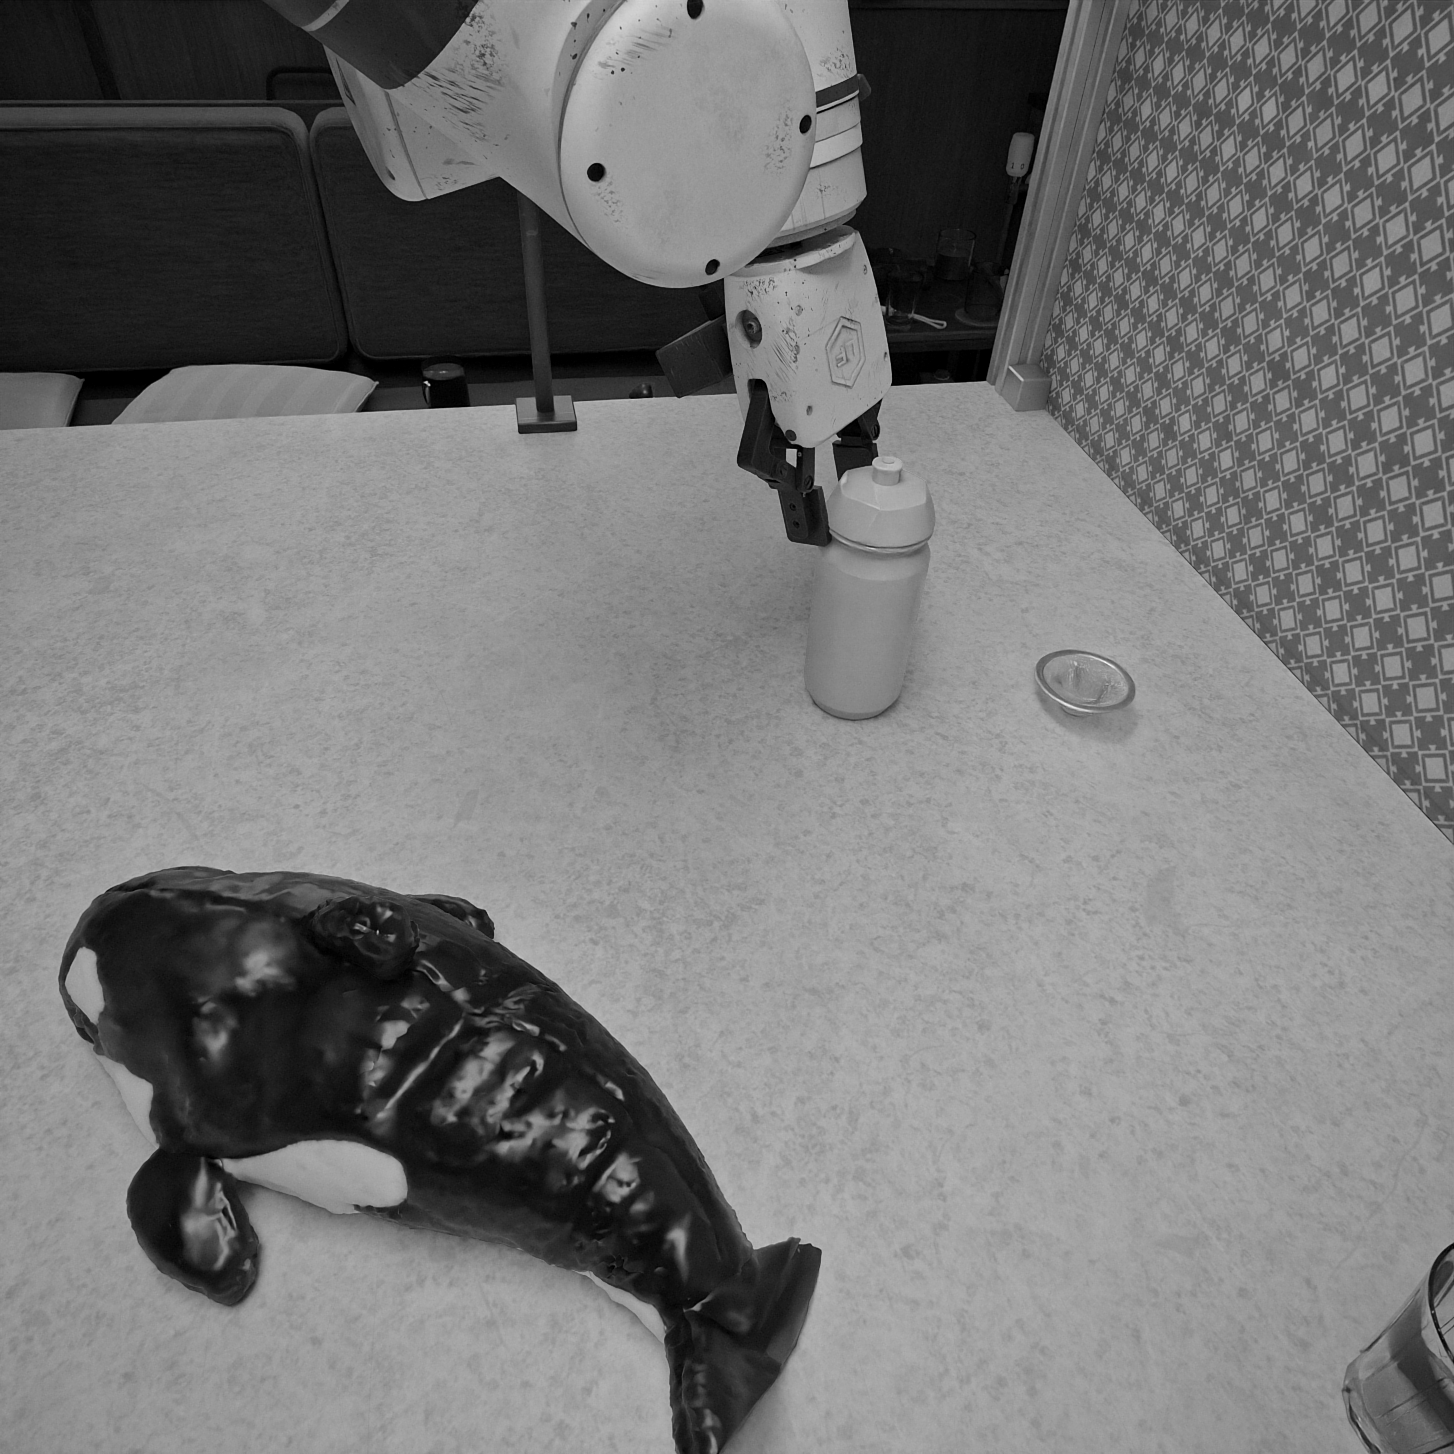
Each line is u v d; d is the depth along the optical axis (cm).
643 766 69.2
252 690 73.5
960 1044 54.5
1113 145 95.1
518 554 87.6
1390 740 70.6
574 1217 42.2
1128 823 66.8
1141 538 93.0
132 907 48.6
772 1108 51.5
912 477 64.2
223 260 185.3
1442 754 66.6
